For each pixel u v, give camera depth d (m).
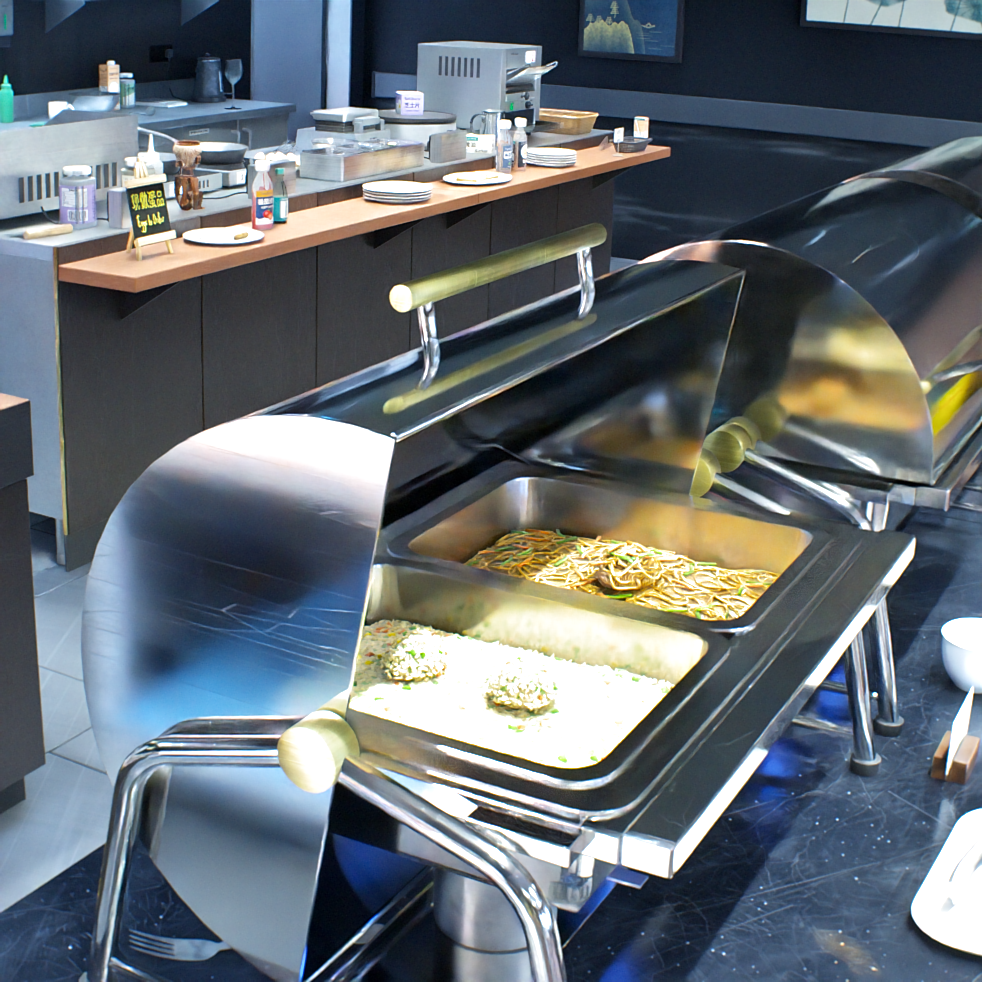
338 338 5.236
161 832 1.061
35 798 3.051
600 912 1.249
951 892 1.224
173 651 1.017
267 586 0.967
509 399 1.569
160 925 1.204
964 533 2.140
